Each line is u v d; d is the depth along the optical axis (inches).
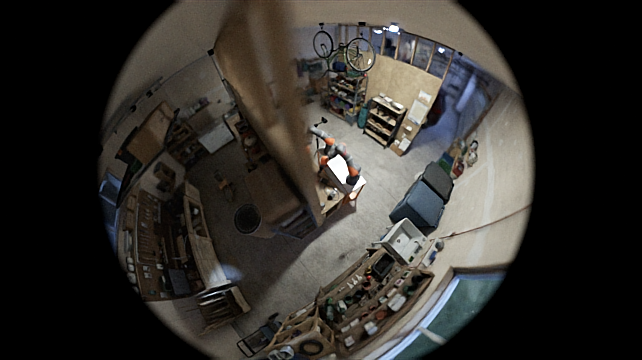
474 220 33.04
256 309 66.65
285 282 82.28
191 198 108.70
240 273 84.98
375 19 33.36
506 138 27.76
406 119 118.01
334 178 121.56
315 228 104.31
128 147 18.55
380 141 148.38
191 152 147.14
